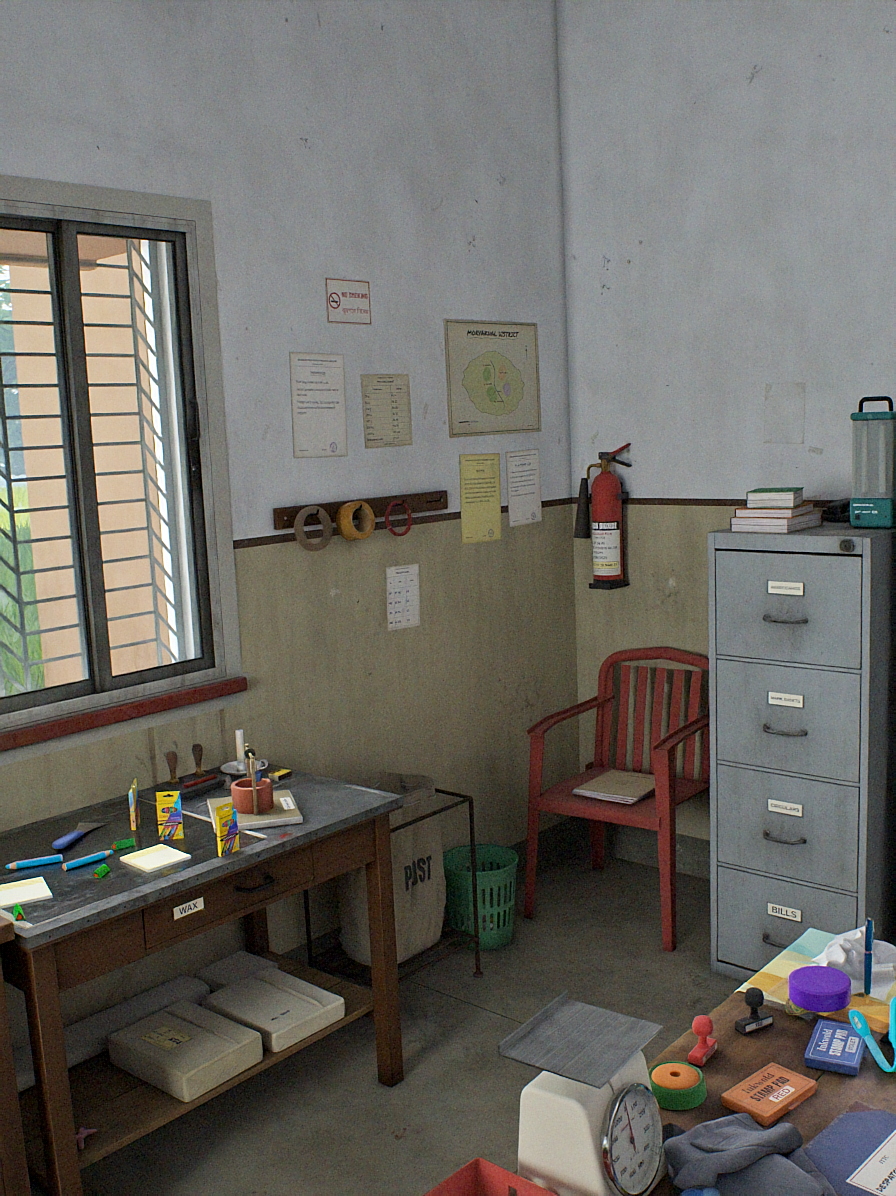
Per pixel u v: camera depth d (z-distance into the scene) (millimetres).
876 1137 1366
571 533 4328
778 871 3260
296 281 3252
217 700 3134
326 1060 3056
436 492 3720
